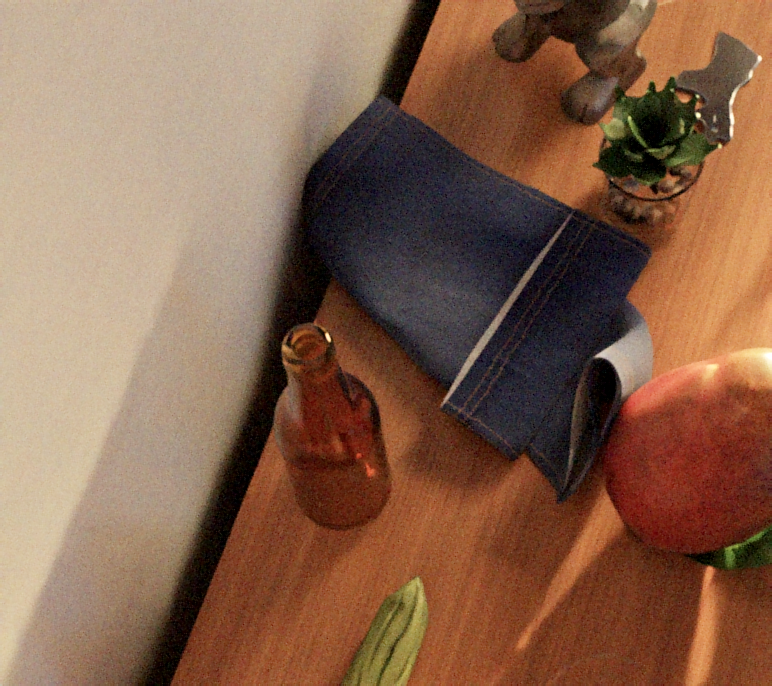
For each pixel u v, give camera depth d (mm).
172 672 1155
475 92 1179
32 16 658
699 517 972
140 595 1028
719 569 1041
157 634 1090
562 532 1055
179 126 854
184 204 896
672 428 968
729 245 1124
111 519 932
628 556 1047
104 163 773
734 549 1035
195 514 1095
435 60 1190
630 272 1093
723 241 1125
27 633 855
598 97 1156
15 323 728
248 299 1068
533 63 1185
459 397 1065
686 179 1095
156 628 1084
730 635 1026
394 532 1061
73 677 948
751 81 1170
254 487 1077
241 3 891
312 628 1041
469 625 1036
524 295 1095
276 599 1049
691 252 1124
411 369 1102
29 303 736
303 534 1064
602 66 1119
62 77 701
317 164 1114
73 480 855
